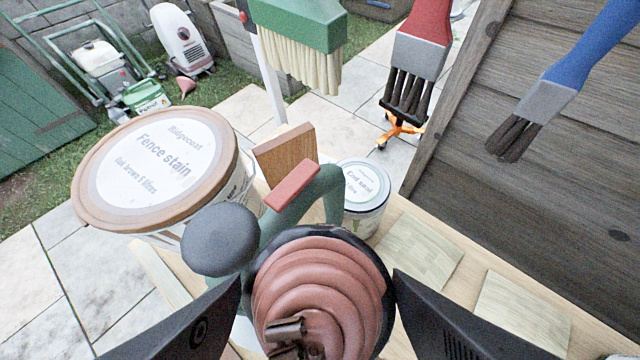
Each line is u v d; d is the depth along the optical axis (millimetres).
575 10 325
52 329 1003
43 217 1301
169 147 297
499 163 553
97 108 1805
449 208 777
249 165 544
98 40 1635
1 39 1219
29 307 1055
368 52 2098
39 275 1131
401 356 342
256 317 83
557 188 503
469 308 372
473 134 547
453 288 389
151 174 274
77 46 1738
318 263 85
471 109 511
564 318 351
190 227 133
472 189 659
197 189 261
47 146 1500
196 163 281
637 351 336
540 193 535
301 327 72
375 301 87
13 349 969
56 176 1457
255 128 1624
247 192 346
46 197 1370
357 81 1873
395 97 273
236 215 135
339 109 1700
